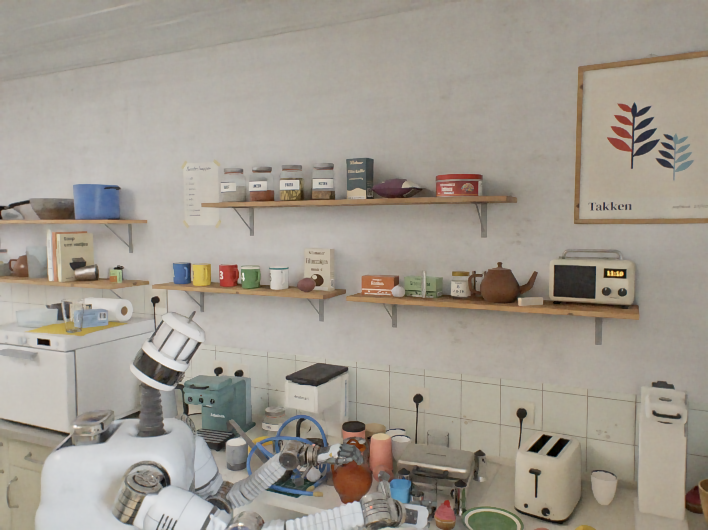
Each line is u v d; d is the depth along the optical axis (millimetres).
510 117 2048
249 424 2497
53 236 2851
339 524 1347
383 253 2302
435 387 2236
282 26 2413
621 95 1880
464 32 2100
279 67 2458
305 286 2274
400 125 2234
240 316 2642
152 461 1467
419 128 2200
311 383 2115
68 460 1457
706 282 1820
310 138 2415
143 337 2730
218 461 2172
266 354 2583
